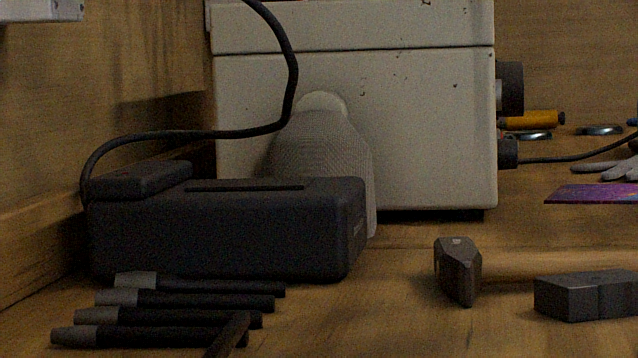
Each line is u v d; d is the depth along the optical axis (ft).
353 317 2.465
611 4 7.926
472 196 3.675
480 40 3.626
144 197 2.846
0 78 2.921
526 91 8.051
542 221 3.687
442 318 2.428
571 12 7.963
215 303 2.529
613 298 2.374
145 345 2.267
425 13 3.638
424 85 3.660
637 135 5.516
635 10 7.910
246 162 3.753
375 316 2.467
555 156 5.742
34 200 2.908
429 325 2.371
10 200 2.966
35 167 3.133
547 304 2.416
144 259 2.852
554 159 5.458
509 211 3.930
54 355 2.237
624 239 3.304
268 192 2.904
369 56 3.672
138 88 4.064
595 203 4.035
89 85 3.568
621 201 4.009
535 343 2.201
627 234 3.387
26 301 2.744
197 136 3.219
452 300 2.595
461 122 3.657
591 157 5.632
